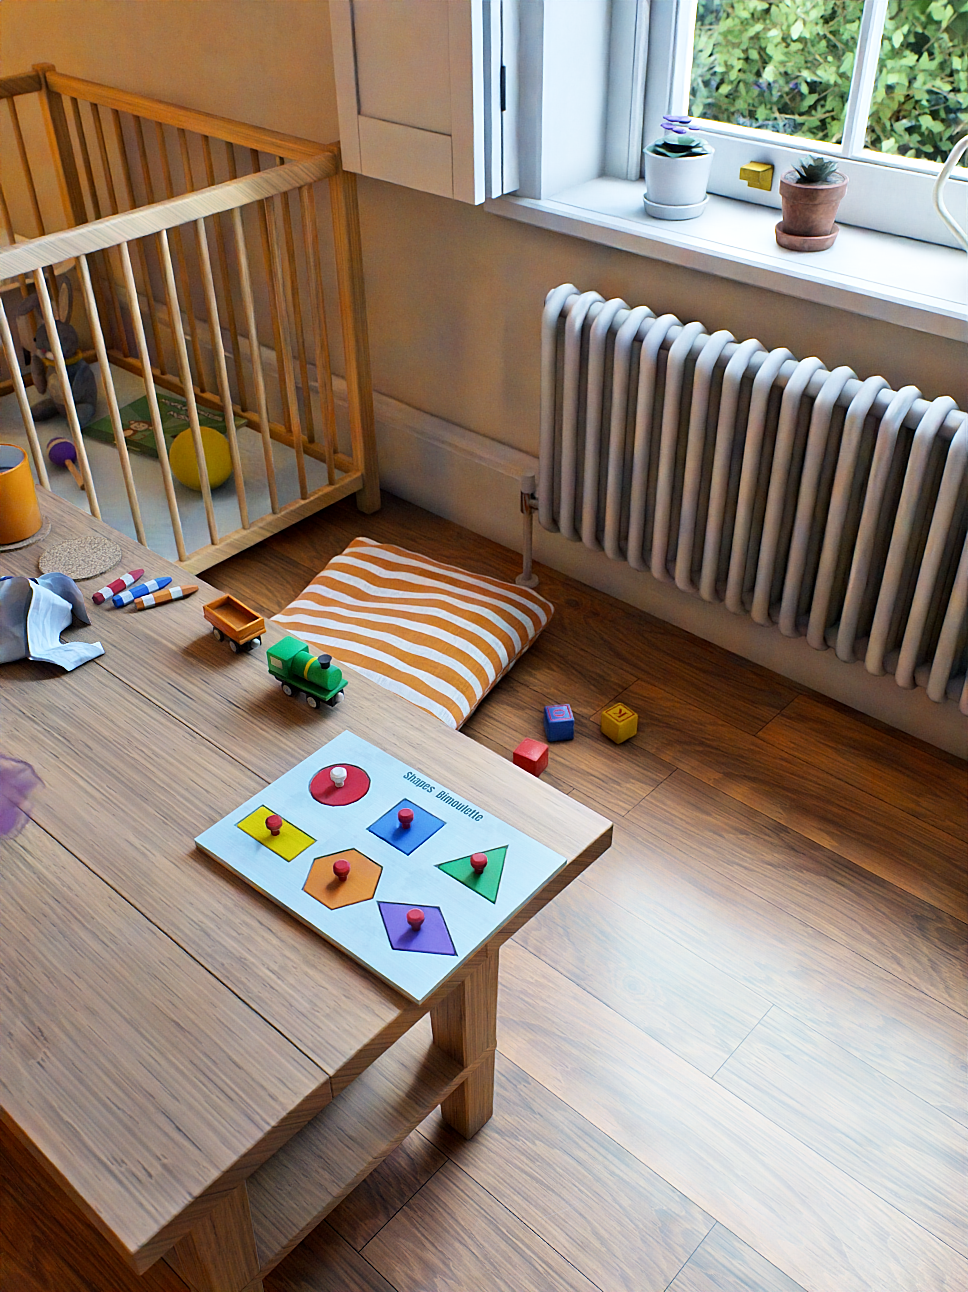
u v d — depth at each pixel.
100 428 2.554
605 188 1.952
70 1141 0.881
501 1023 1.483
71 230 1.740
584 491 1.966
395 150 1.916
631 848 1.707
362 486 2.391
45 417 2.586
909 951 1.560
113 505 2.319
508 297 2.065
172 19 2.323
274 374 2.588
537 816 1.128
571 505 2.010
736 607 1.867
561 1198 1.310
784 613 1.799
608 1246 1.269
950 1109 1.386
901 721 1.886
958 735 1.827
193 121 2.248
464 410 2.267
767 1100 1.397
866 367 1.679
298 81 2.170
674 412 1.773
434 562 2.131
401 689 1.844
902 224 1.733
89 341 3.052
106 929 1.032
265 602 2.197
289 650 1.249
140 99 2.326
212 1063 0.928
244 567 2.289
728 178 1.882
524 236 1.981
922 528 1.635
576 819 1.124
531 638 2.023
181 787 1.167
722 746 1.871
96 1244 1.282
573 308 1.830
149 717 1.250
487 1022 1.267
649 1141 1.360
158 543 2.210
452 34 1.744
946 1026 1.472
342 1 1.849
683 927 1.595
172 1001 0.973
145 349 1.904
